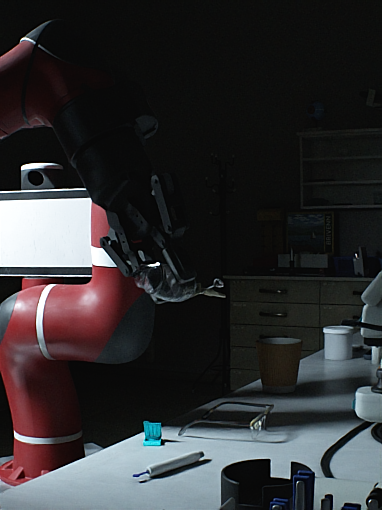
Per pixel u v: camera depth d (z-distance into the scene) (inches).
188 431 51.03
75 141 30.72
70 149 31.05
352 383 66.33
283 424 52.49
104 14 231.28
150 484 39.73
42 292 51.15
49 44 31.53
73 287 51.32
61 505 36.16
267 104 206.42
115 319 48.99
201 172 216.49
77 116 30.70
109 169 30.04
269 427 51.75
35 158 224.09
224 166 213.04
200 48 215.67
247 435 49.76
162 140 222.27
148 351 224.38
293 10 201.87
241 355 186.06
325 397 60.93
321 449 45.88
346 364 76.16
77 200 54.16
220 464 43.33
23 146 218.94
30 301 50.68
